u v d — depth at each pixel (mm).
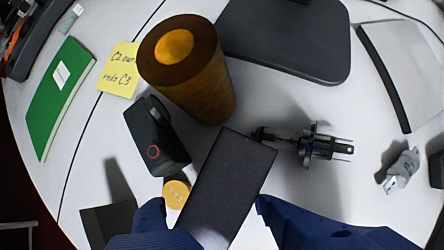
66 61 241
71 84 223
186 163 164
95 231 112
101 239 110
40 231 982
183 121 192
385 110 161
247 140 73
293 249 51
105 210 129
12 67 234
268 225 79
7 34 547
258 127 166
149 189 181
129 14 251
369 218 138
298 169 164
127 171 189
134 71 210
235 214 67
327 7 187
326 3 189
